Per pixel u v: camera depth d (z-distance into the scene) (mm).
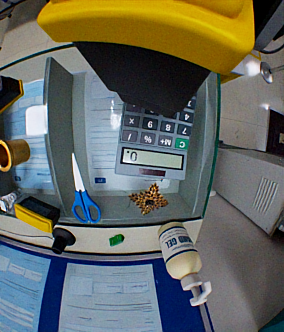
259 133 1190
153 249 259
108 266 219
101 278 193
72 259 216
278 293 124
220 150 707
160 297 168
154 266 229
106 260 225
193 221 248
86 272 198
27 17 432
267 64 910
